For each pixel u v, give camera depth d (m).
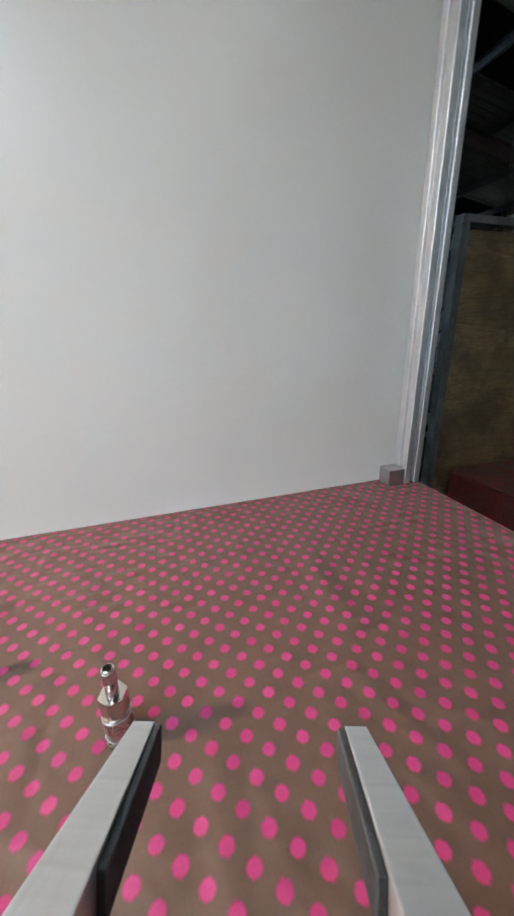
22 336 0.508
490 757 0.269
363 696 0.318
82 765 0.271
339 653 0.361
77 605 0.436
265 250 0.573
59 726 0.299
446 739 0.282
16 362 0.516
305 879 0.211
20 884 0.212
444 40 0.546
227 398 0.628
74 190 0.476
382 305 0.664
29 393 0.533
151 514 0.650
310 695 0.320
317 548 0.540
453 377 1.549
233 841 0.228
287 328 0.622
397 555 0.518
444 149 0.571
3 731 0.296
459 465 1.724
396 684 0.328
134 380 0.572
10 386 0.522
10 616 0.421
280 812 0.241
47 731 0.295
